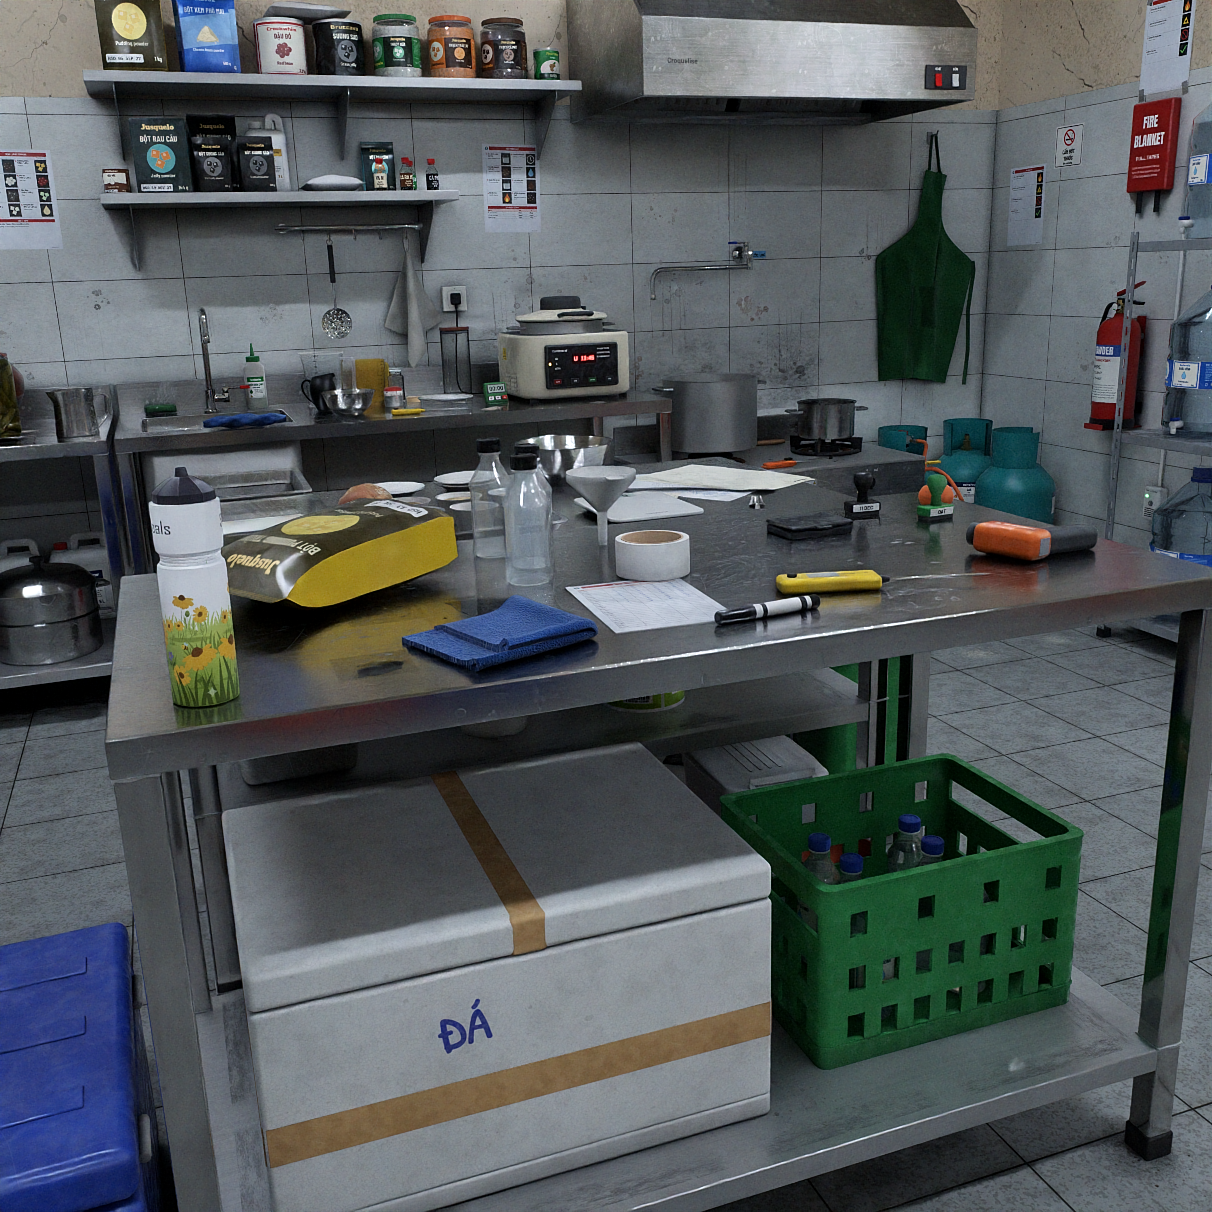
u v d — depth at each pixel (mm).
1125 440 3776
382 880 1433
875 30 3842
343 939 1308
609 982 1402
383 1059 1324
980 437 5030
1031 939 1691
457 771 1739
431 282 4241
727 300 4643
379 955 1291
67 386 3923
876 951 1598
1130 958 2170
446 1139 1378
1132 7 4144
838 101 4485
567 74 4231
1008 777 2936
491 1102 1386
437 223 4199
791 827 1889
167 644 1121
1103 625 3962
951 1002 1742
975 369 5108
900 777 1939
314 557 1394
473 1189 1408
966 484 4885
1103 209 4372
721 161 4497
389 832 1556
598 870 1439
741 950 1457
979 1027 1698
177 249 3936
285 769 1882
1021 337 4867
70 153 3765
